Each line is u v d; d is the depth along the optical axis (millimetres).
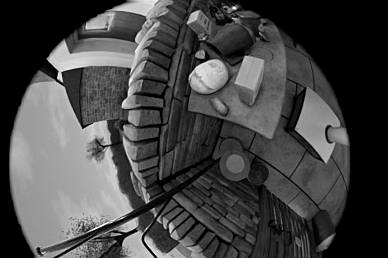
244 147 822
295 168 347
